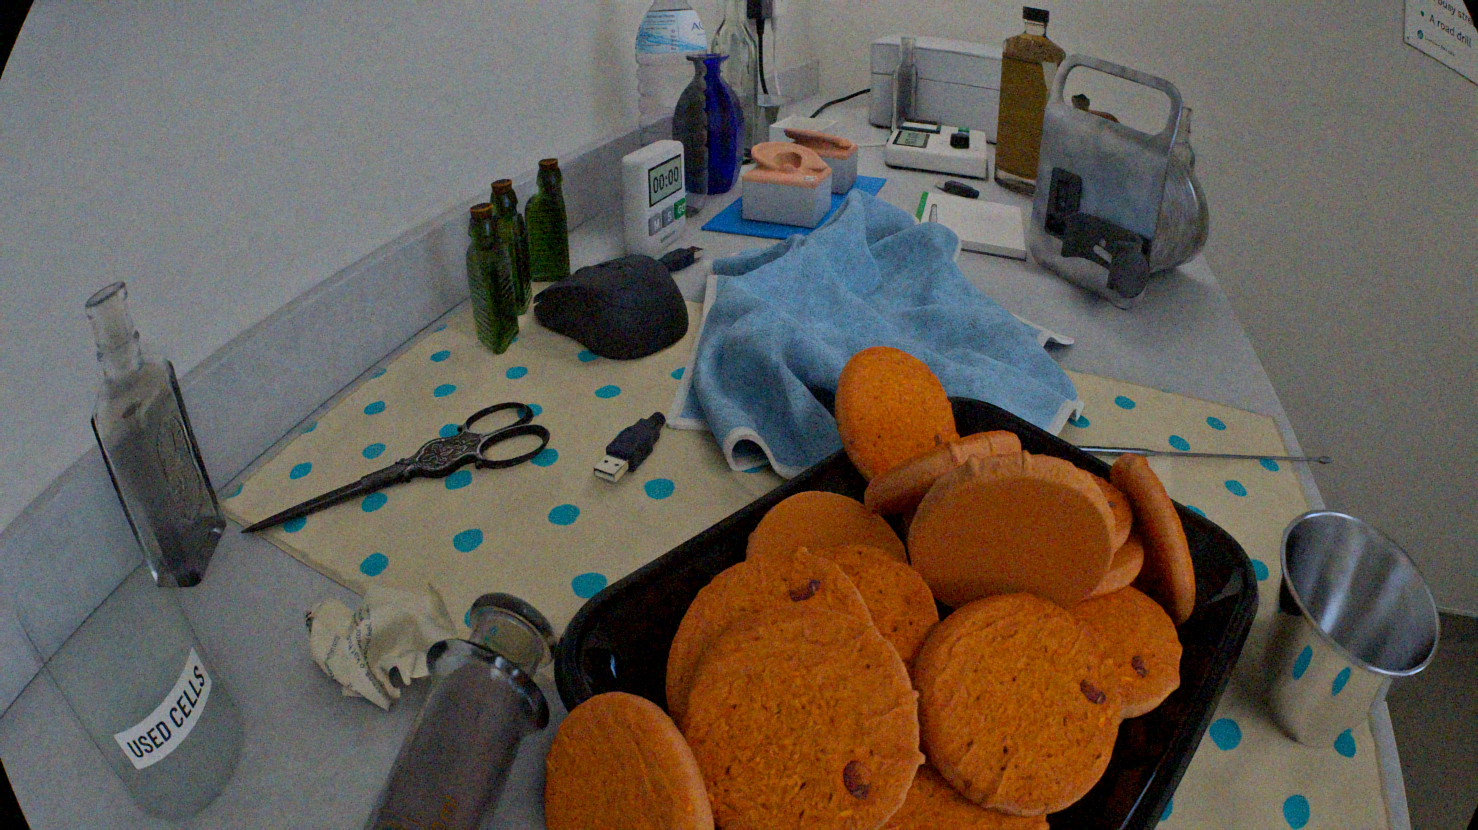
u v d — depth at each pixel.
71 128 0.200
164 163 0.265
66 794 0.155
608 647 0.227
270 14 0.304
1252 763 0.194
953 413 0.331
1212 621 0.226
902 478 0.247
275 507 0.314
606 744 0.174
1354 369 1.086
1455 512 1.059
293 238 0.368
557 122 0.609
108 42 0.206
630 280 0.433
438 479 0.337
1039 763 0.162
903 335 0.452
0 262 0.175
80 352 0.234
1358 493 1.178
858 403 0.296
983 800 0.160
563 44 0.588
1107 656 0.184
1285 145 0.986
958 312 0.436
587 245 0.601
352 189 0.407
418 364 0.433
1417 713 1.041
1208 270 0.597
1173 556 0.210
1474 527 1.039
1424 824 0.806
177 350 0.299
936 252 0.489
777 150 0.636
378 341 0.434
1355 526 0.215
